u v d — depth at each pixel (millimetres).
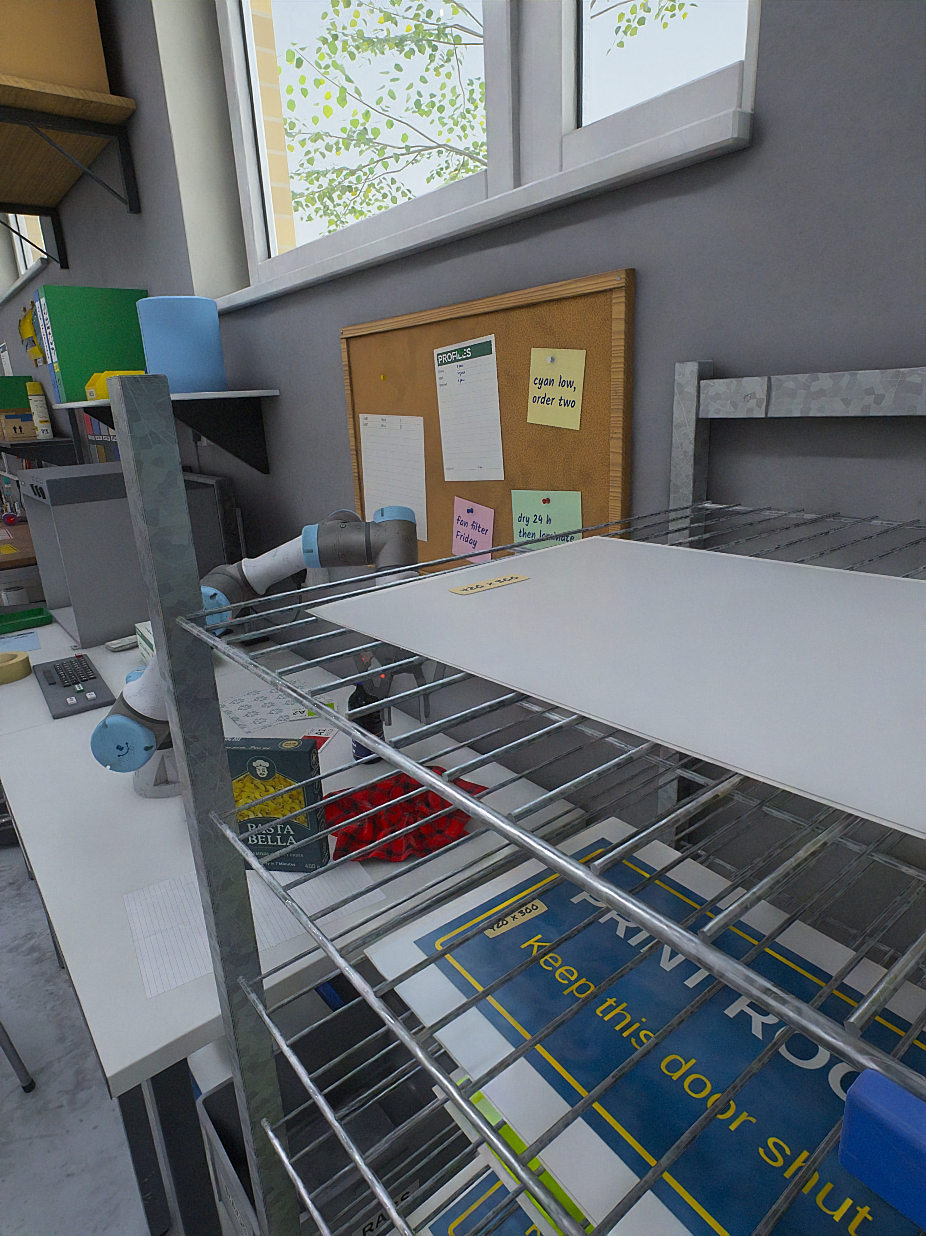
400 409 1273
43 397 3266
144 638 1785
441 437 1195
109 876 1021
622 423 896
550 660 353
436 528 1266
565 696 311
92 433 3111
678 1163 413
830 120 661
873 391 648
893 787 230
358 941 387
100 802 1216
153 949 878
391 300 1243
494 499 1126
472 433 1131
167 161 1870
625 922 598
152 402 446
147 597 491
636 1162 414
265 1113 616
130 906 956
